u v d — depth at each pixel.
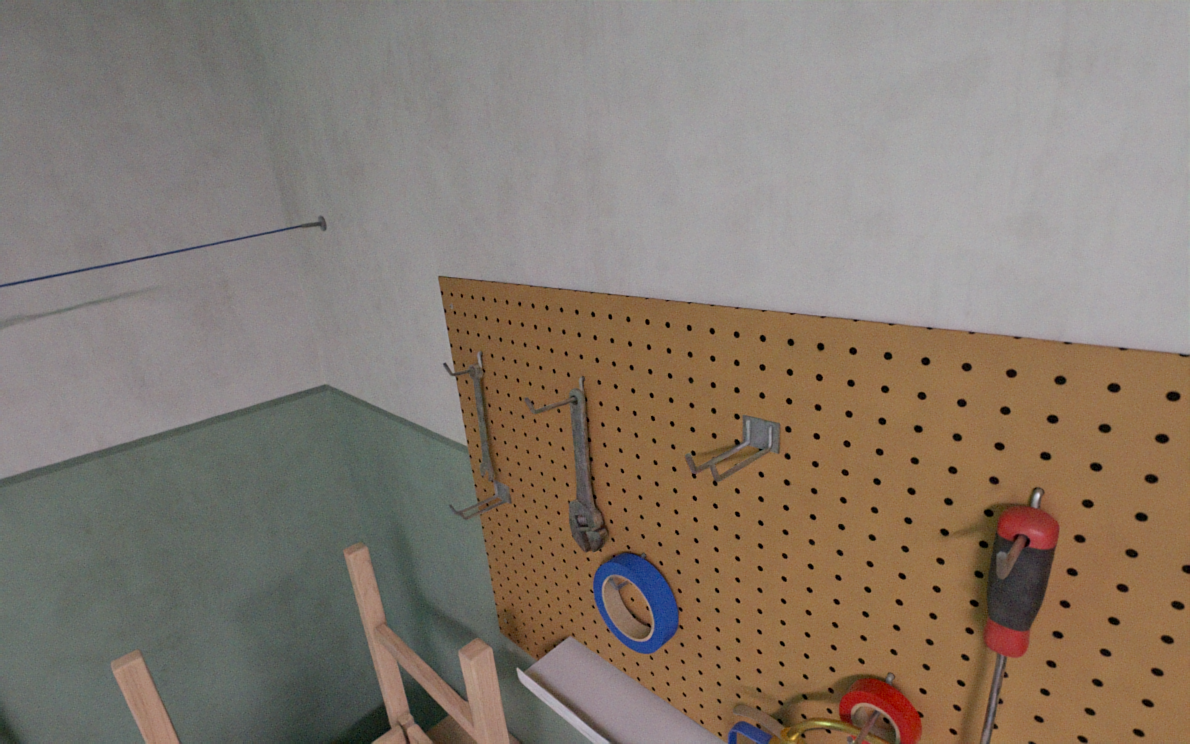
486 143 0.712
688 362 0.565
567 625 0.877
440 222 0.833
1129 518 0.360
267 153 1.198
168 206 1.102
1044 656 0.418
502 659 1.138
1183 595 0.353
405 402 1.095
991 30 0.354
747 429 0.532
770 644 0.601
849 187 0.437
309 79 0.978
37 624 1.079
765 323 0.494
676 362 0.575
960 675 0.467
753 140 0.478
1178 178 0.319
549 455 0.776
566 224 0.658
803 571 0.544
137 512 1.156
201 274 1.158
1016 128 0.360
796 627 0.570
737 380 0.531
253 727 1.396
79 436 1.072
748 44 0.458
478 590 1.120
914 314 0.432
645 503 0.670
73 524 1.089
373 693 1.612
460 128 0.738
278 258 1.249
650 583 0.662
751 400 0.527
